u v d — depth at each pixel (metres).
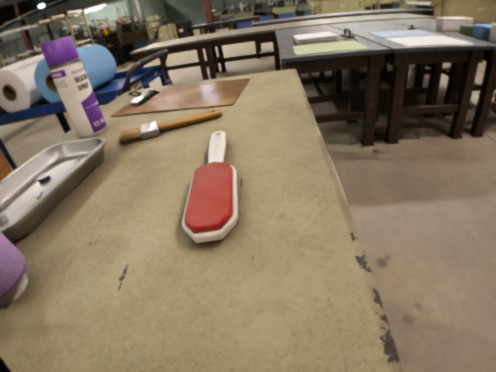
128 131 0.504
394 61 1.784
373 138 2.127
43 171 0.427
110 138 0.521
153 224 0.284
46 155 0.442
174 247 0.252
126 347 0.175
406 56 1.763
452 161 1.827
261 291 0.202
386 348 0.155
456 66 2.198
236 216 0.257
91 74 1.296
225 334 0.177
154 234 0.271
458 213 1.411
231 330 0.179
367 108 1.989
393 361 0.148
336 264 0.213
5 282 0.198
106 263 0.244
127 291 0.215
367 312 0.177
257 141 0.421
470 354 0.827
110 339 0.180
